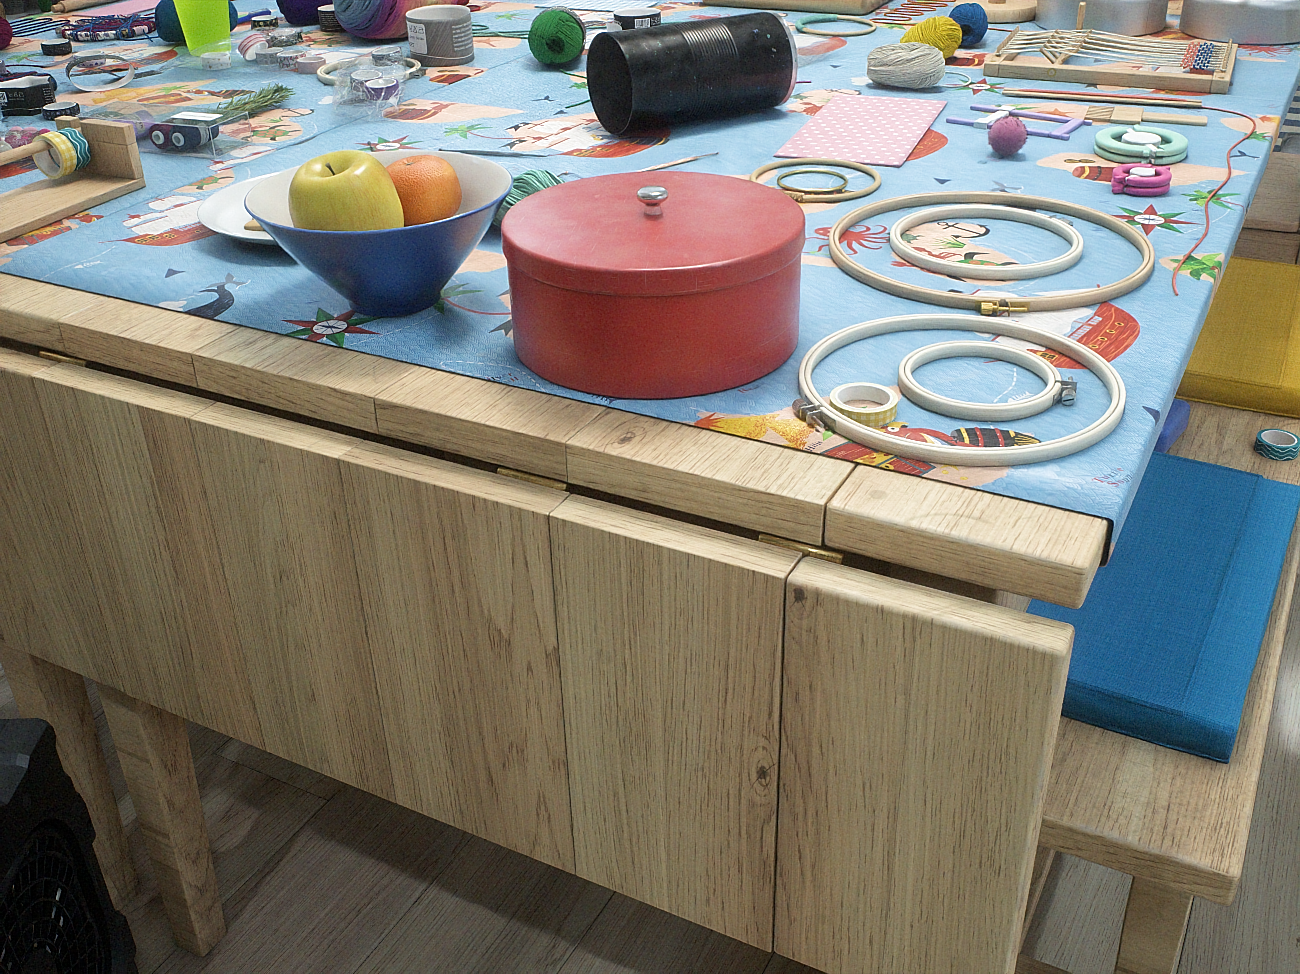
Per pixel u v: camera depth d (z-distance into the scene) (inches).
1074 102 55.65
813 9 73.83
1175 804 36.07
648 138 52.29
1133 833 35.18
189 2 66.38
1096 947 53.49
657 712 31.33
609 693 31.83
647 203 33.05
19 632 44.78
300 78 63.04
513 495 30.77
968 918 29.62
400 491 32.03
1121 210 43.42
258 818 61.06
